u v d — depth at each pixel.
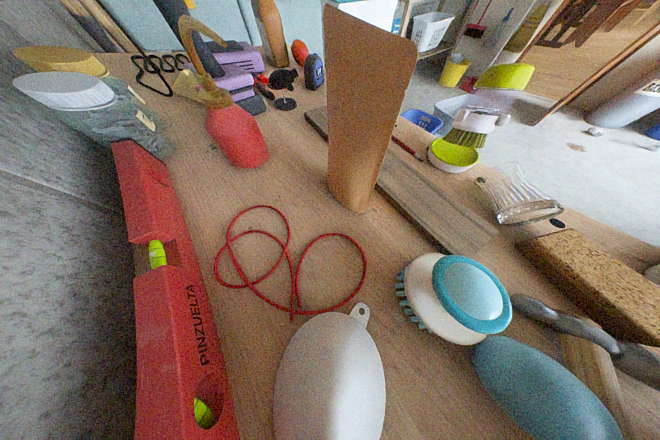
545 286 0.222
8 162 0.194
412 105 2.287
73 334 0.154
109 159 0.307
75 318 0.159
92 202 0.234
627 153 1.779
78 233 0.198
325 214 0.267
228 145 0.269
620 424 0.152
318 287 0.208
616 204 1.439
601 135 1.908
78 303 0.166
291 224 0.255
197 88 0.258
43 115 0.263
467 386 0.169
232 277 0.211
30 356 0.135
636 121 2.071
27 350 0.136
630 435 0.150
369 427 0.132
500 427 0.159
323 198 0.285
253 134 0.277
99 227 0.219
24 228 0.170
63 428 0.132
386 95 0.132
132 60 0.502
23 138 0.221
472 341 0.152
